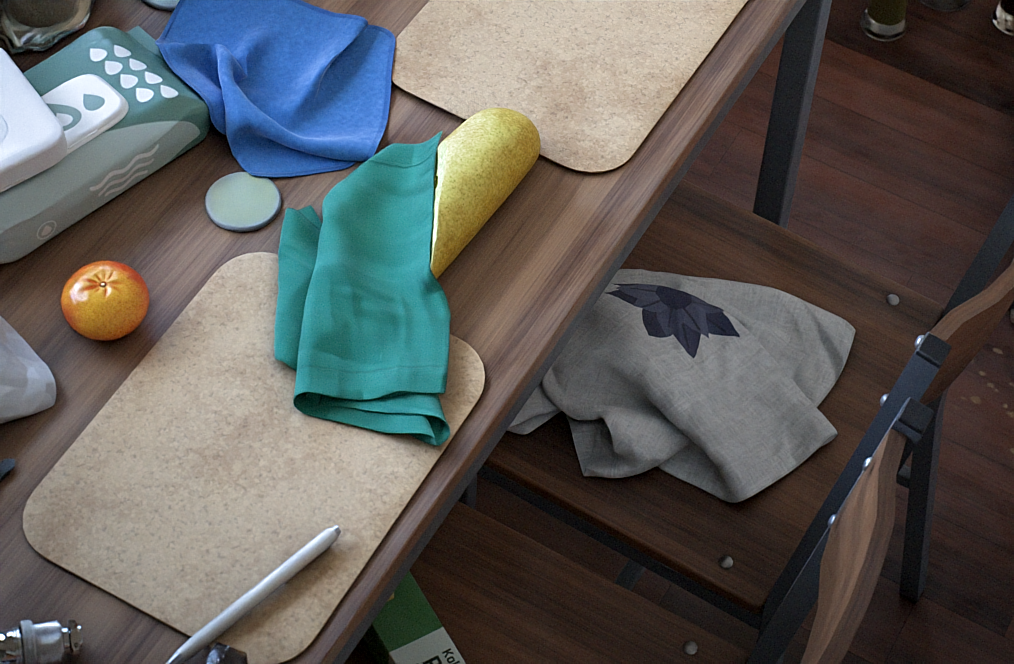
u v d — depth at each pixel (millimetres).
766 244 2124
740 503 1925
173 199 1714
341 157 1739
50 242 1680
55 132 1647
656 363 1946
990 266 1990
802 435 1963
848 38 2929
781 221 2241
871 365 2032
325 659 1454
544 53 1833
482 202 1672
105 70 1733
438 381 1585
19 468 1543
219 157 1745
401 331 1612
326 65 1791
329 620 1472
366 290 1630
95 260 1670
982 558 2397
